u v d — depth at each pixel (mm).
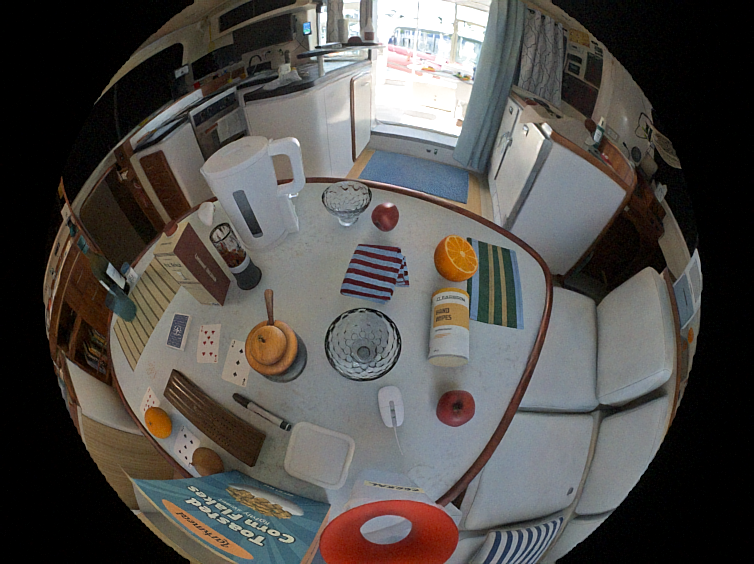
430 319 474
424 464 328
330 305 487
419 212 634
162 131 836
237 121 1310
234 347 430
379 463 331
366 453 341
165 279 508
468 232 602
